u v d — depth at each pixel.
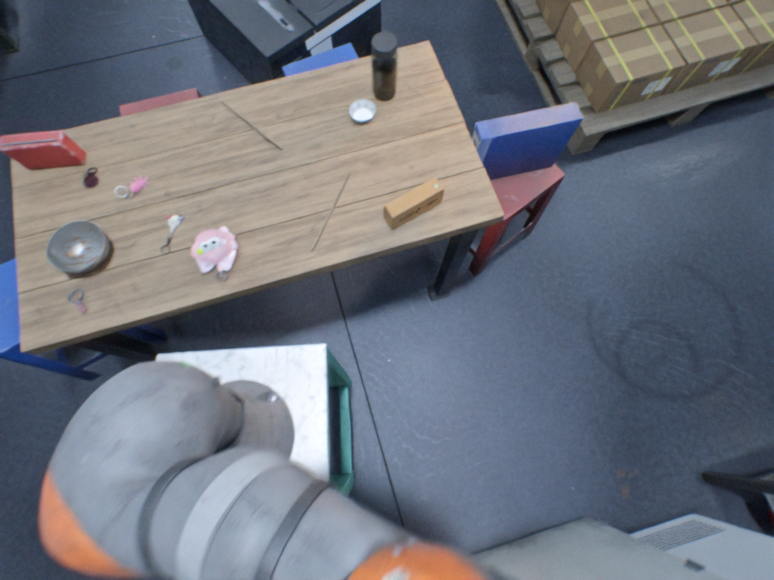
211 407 0.537
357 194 1.076
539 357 1.670
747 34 1.738
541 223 1.845
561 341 1.688
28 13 2.253
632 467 1.546
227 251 0.998
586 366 1.657
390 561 0.271
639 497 1.517
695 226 1.827
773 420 1.588
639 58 1.714
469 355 1.677
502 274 1.777
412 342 1.697
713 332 1.689
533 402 1.619
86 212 1.073
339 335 1.710
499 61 2.113
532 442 1.577
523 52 2.102
